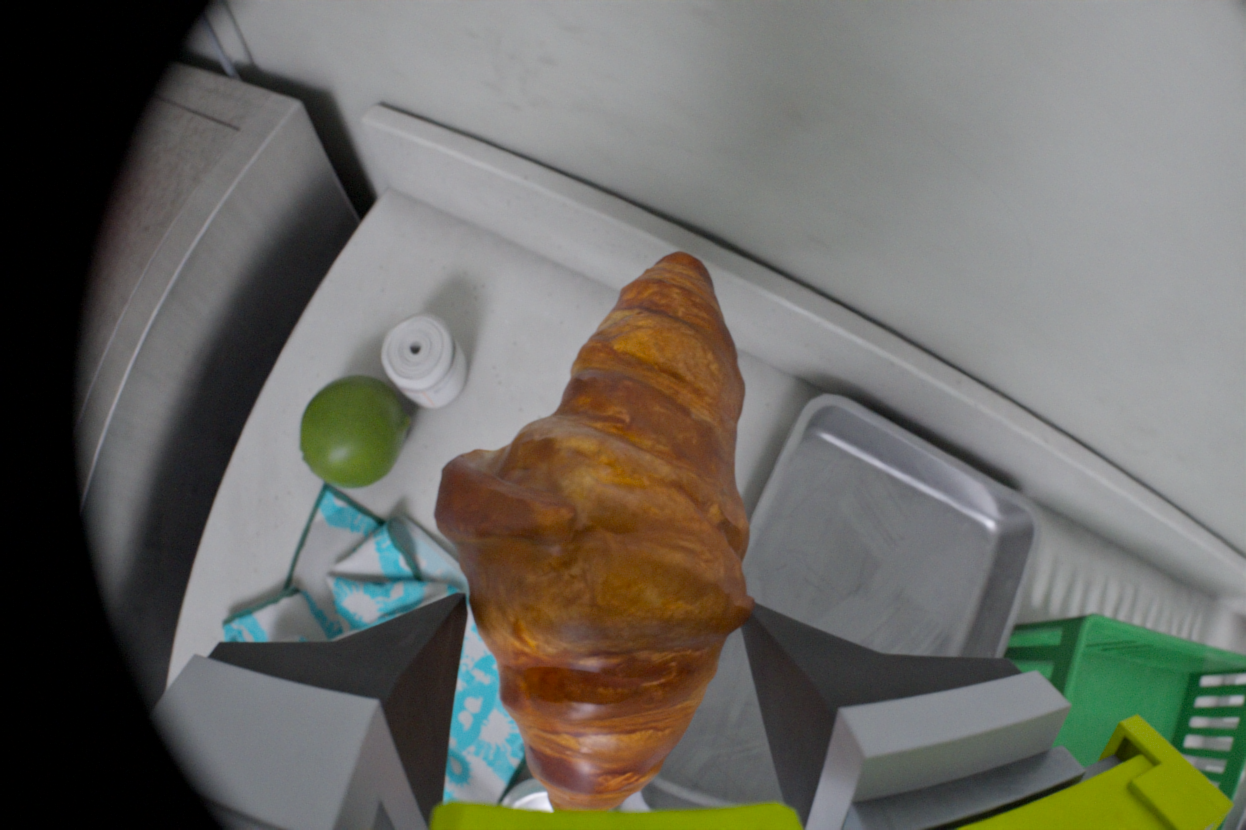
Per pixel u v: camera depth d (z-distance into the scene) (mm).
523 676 112
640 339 137
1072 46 140
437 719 91
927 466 376
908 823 66
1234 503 324
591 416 127
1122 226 195
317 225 348
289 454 303
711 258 316
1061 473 361
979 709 78
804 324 331
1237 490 309
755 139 244
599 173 307
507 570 112
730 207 295
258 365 341
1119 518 384
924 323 319
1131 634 307
